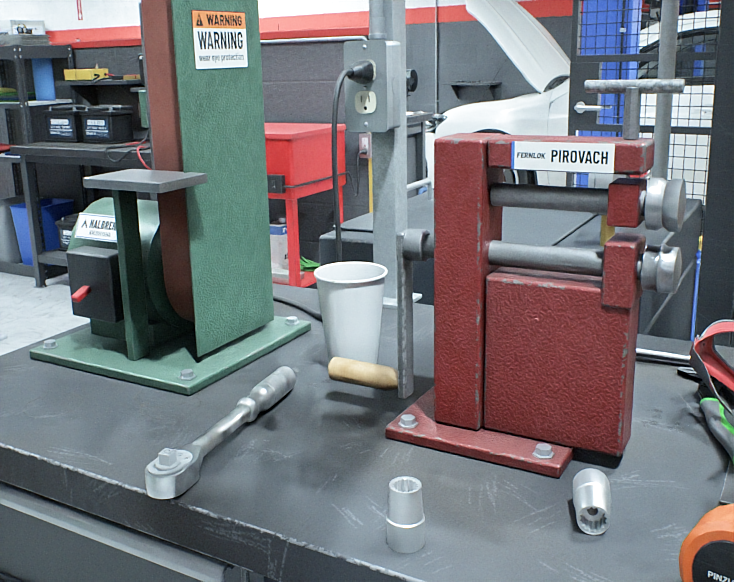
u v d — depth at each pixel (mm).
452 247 762
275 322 1141
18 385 979
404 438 801
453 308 775
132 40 4970
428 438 787
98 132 4743
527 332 751
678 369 945
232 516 684
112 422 870
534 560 612
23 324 4350
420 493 623
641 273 690
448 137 750
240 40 999
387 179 1217
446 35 9270
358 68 1108
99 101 5242
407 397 910
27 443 828
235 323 1048
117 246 979
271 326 1124
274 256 4356
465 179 740
